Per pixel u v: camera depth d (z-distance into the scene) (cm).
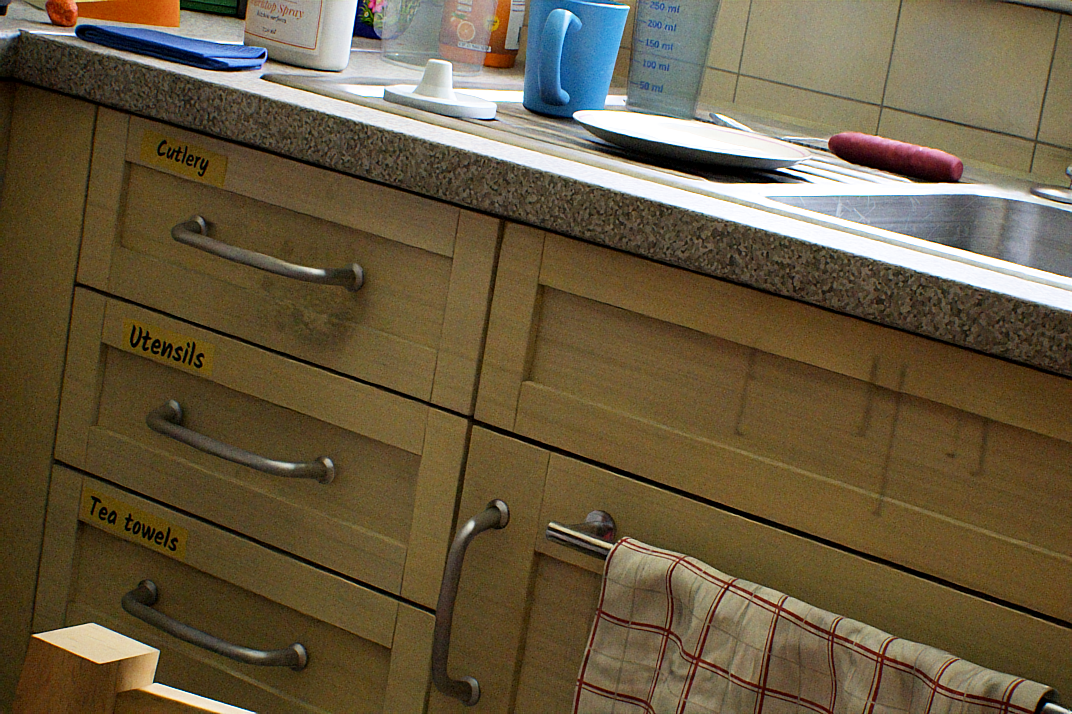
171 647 211.2
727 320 177.5
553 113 219.0
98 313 213.7
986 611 167.2
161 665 211.9
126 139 210.6
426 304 194.2
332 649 201.8
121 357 213.6
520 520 189.1
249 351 204.0
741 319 176.8
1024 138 229.5
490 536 190.9
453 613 193.4
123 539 214.8
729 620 172.1
